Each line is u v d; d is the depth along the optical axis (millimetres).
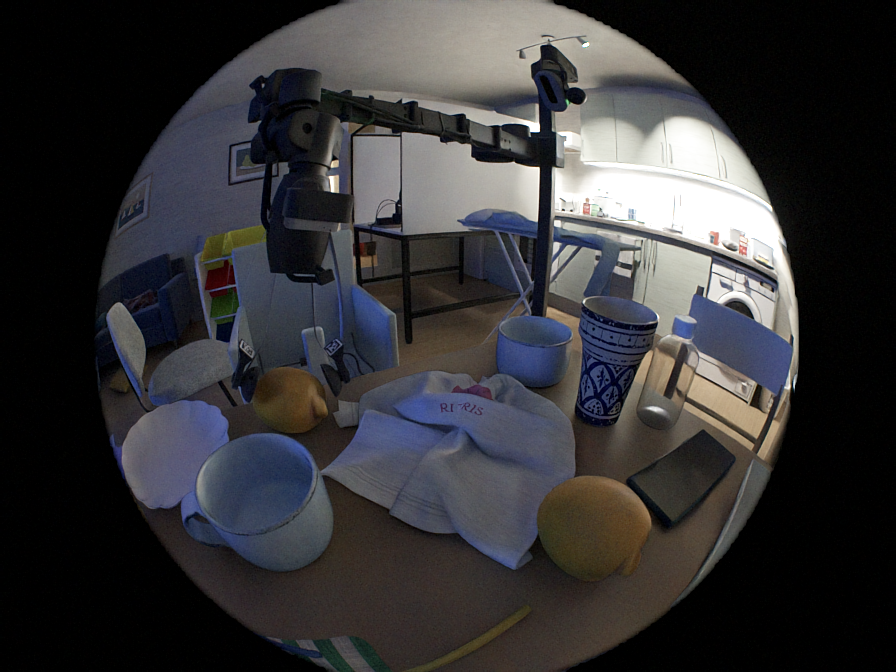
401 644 132
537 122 2793
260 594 146
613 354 293
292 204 204
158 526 152
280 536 157
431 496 237
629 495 172
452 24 1357
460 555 207
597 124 2183
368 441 321
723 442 278
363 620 149
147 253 2165
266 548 153
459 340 2336
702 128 1301
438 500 239
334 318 902
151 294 1914
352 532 222
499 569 194
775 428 1053
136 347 878
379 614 155
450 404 322
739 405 1403
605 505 167
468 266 3946
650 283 2014
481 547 204
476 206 2138
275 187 2777
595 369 319
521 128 736
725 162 1265
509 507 247
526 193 2315
